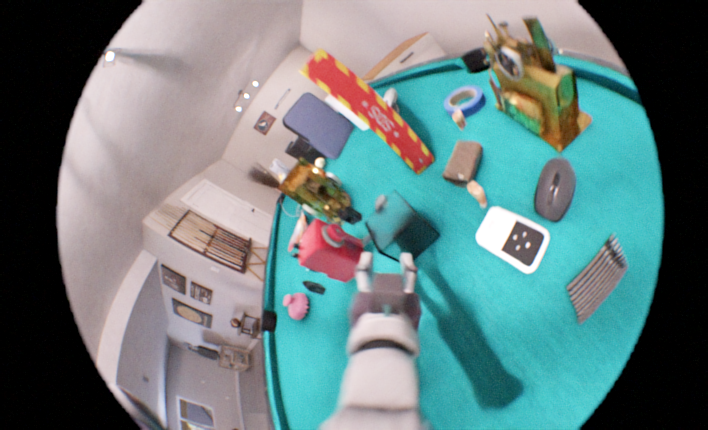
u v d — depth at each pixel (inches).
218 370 103.24
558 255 4.51
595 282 2.17
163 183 49.60
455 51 42.04
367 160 23.23
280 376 15.79
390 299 4.06
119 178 16.33
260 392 68.59
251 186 142.12
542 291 4.59
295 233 27.09
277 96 127.40
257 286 76.33
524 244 5.94
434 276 9.69
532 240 5.65
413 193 14.16
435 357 7.00
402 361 2.69
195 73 31.15
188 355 87.63
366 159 23.60
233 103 86.82
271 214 132.59
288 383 14.03
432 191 12.69
